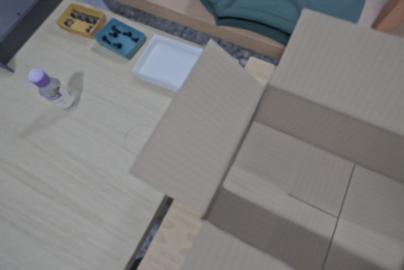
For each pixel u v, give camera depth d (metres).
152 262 0.320
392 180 0.334
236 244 0.224
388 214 0.319
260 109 0.345
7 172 0.398
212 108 0.255
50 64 0.472
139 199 0.370
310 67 0.270
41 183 0.388
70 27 0.476
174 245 0.326
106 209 0.368
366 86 0.258
